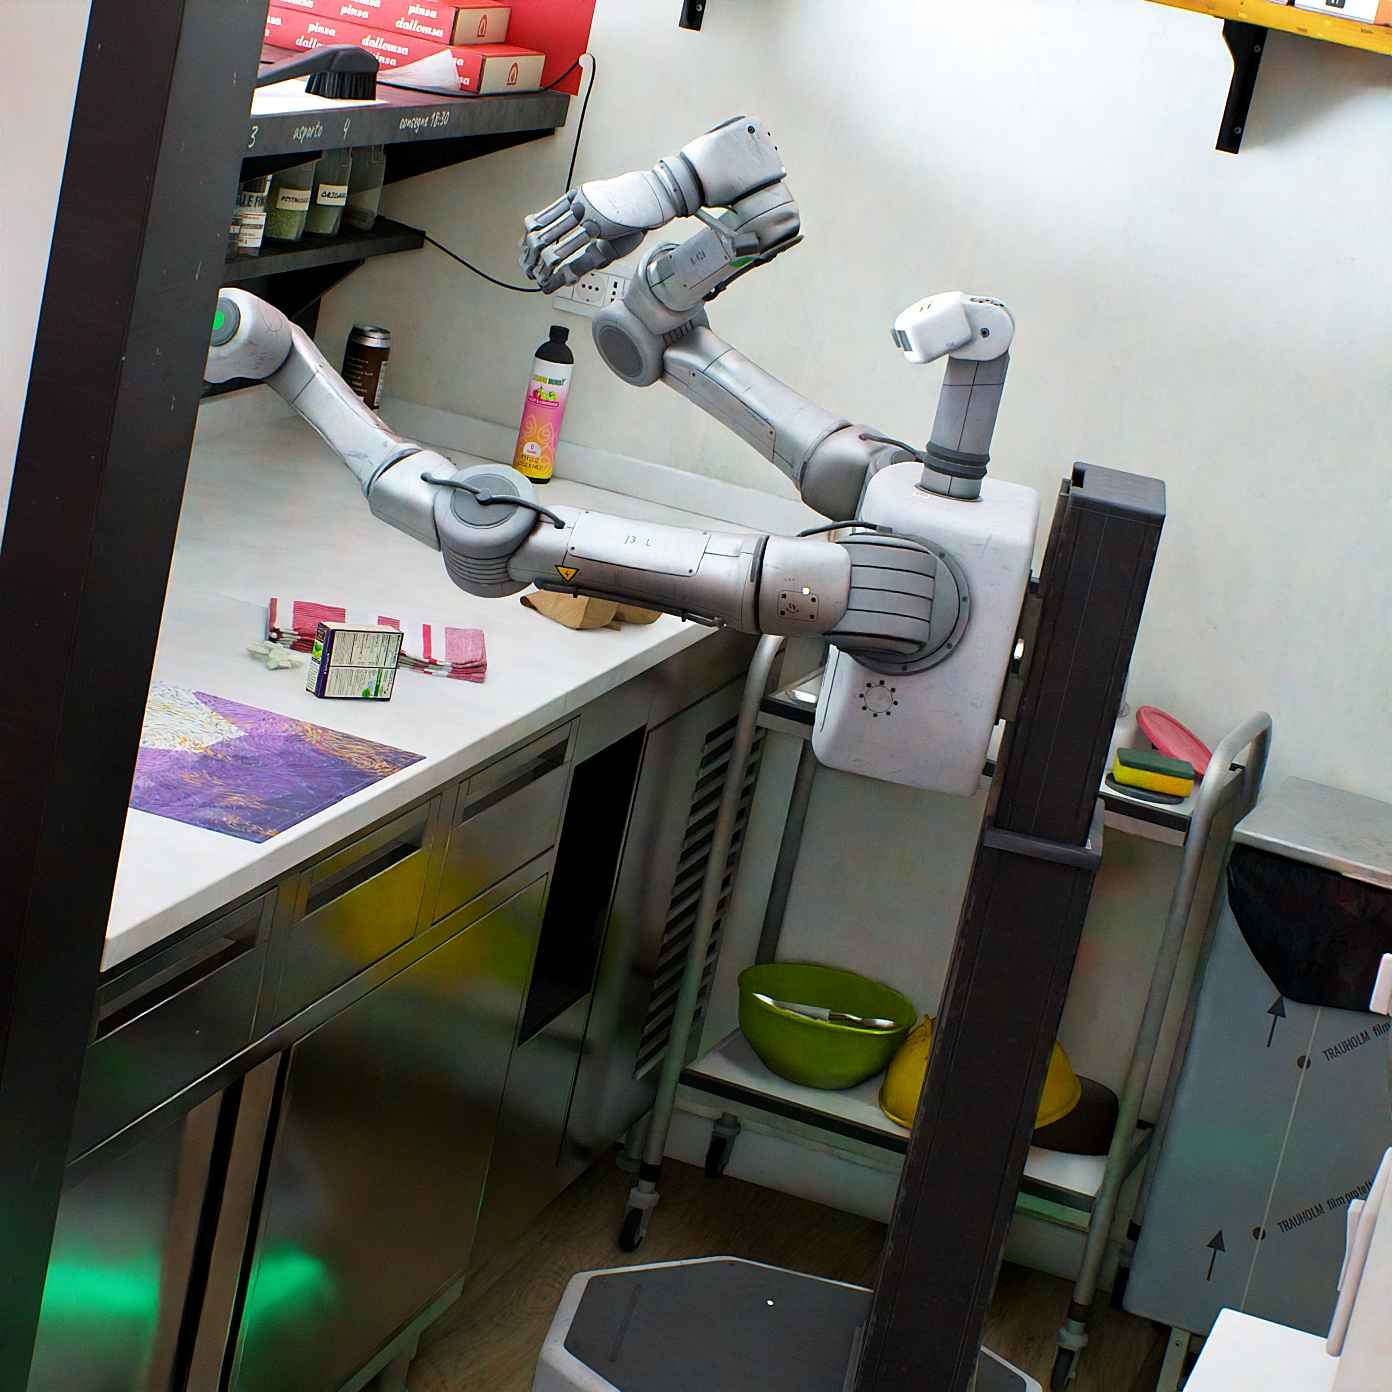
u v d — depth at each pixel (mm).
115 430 2660
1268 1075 4551
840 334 4948
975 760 3670
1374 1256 1846
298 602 4014
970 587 3621
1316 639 4835
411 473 3640
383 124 4365
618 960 4596
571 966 4507
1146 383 4841
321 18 4786
